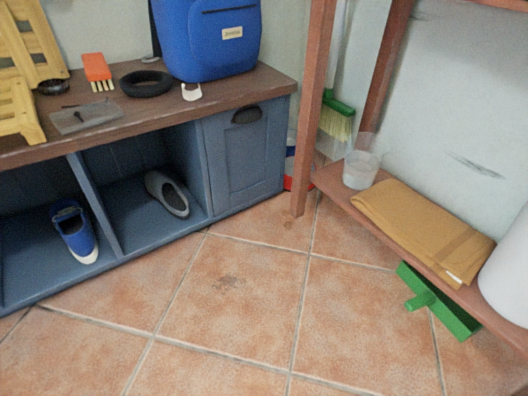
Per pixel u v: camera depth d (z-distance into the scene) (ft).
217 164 2.884
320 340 2.546
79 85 2.553
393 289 2.930
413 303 2.561
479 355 2.502
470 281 2.273
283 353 2.458
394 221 2.691
